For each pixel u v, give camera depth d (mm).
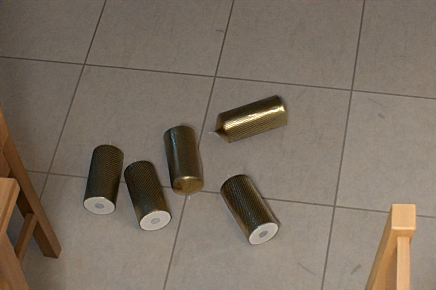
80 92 2479
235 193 2209
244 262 2189
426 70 2438
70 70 2520
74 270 2208
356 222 2222
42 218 2101
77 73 2512
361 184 2275
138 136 2393
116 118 2427
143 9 2613
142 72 2498
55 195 2319
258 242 2198
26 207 2042
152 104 2442
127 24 2589
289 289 2145
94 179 2255
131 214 2276
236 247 2210
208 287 2162
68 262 2220
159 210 2197
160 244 2228
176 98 2446
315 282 2149
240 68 2483
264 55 2500
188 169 2251
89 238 2250
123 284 2180
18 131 2428
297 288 2145
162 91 2461
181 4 2613
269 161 2327
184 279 2177
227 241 2220
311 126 2372
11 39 2592
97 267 2208
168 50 2531
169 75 2487
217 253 2206
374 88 2419
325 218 2233
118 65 2517
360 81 2434
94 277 2195
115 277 2191
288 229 2225
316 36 2521
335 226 2220
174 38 2551
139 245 2231
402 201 2242
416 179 2271
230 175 2314
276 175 2305
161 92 2460
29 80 2512
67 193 2320
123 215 2276
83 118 2434
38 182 2342
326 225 2224
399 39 2497
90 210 2270
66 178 2343
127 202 2294
